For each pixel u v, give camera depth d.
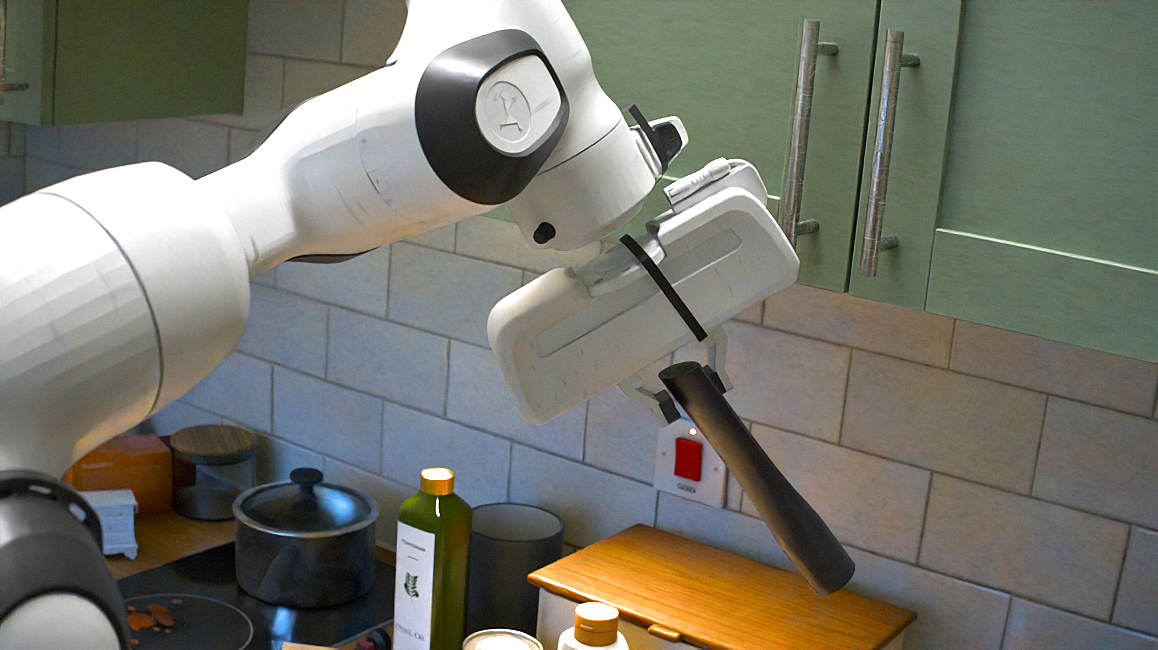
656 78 1.102
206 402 1.953
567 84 0.827
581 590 1.337
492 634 1.348
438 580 1.347
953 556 1.351
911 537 1.374
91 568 0.501
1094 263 0.921
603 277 0.886
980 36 0.949
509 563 1.491
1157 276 0.897
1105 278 0.918
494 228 1.610
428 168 0.746
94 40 1.604
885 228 1.004
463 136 0.743
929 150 0.976
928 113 0.972
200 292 0.588
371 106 0.763
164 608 1.540
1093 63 0.906
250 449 1.814
